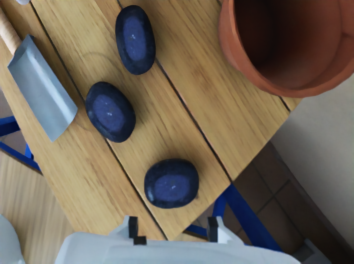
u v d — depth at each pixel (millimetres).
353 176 467
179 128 318
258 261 142
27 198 548
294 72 220
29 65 386
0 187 570
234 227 873
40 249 517
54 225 520
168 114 325
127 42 328
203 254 74
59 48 381
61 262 159
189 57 331
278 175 864
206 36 330
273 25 299
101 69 360
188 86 325
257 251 148
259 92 297
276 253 147
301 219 821
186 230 460
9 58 401
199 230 470
